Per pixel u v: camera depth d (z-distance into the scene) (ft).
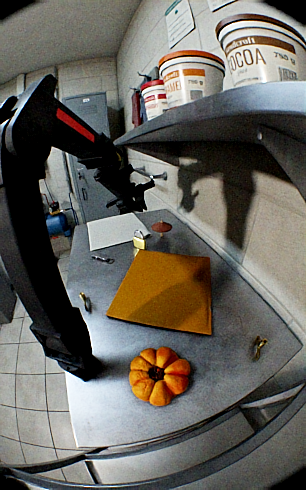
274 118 0.182
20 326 3.755
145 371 0.744
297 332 0.829
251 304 1.152
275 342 0.832
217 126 0.420
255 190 1.092
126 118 4.189
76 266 1.717
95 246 2.012
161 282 1.412
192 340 0.982
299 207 0.755
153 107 0.874
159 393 0.633
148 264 1.623
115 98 4.456
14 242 0.407
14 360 2.801
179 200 2.446
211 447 0.734
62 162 5.223
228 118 0.278
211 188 1.637
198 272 1.479
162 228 1.954
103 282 1.500
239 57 0.198
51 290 0.554
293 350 0.730
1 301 3.660
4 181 0.315
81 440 0.416
